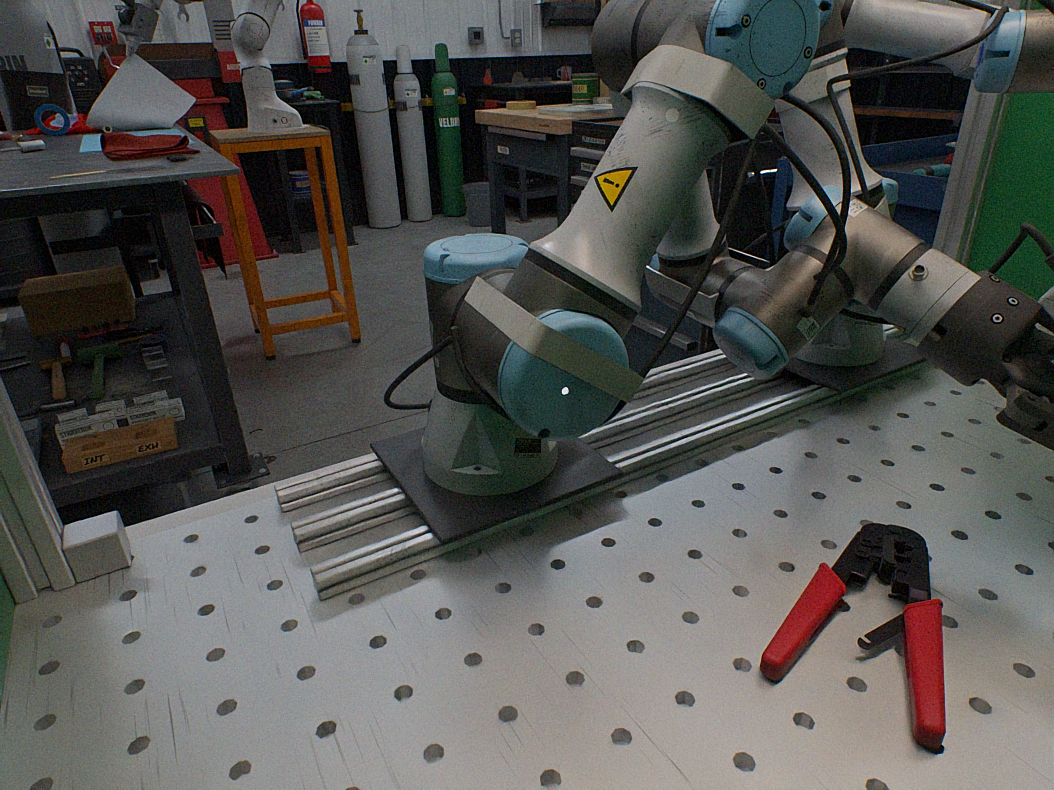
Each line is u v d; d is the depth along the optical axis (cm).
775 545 56.1
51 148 173.0
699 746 40.1
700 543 56.6
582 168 204.1
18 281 344.6
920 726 39.1
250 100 249.5
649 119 43.0
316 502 63.4
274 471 199.2
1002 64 55.6
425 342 286.6
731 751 39.7
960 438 70.4
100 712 43.4
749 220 166.9
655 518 59.9
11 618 50.5
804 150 65.1
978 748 39.5
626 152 43.5
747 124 41.8
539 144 227.5
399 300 337.6
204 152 155.3
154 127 214.1
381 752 40.3
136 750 41.8
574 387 44.0
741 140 44.4
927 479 63.9
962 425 72.8
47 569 52.5
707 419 75.5
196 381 187.7
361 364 267.7
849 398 79.1
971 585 51.3
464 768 39.2
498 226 271.3
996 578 51.9
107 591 53.4
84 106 340.9
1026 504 60.1
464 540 56.9
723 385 79.1
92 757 40.5
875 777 38.1
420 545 54.6
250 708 43.3
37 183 119.7
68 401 174.6
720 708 42.3
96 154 157.9
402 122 468.5
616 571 53.8
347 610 50.8
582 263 43.2
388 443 67.6
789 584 52.0
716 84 40.5
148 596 52.8
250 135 243.9
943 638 46.8
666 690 43.6
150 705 43.7
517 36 498.4
